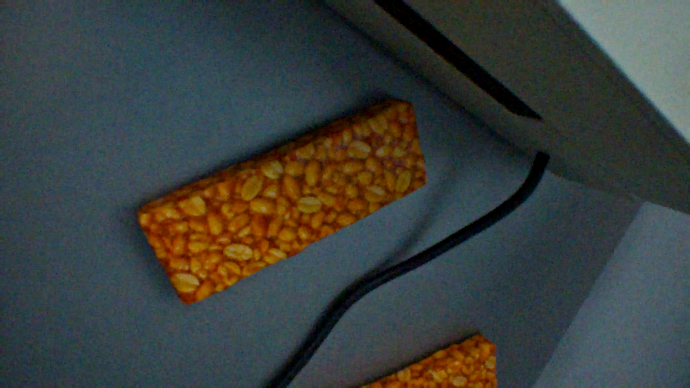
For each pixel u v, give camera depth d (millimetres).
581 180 261
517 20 125
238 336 238
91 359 210
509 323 323
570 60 131
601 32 116
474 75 186
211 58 196
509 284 312
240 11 196
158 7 183
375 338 276
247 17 197
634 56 123
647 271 343
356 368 277
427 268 278
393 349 285
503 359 331
